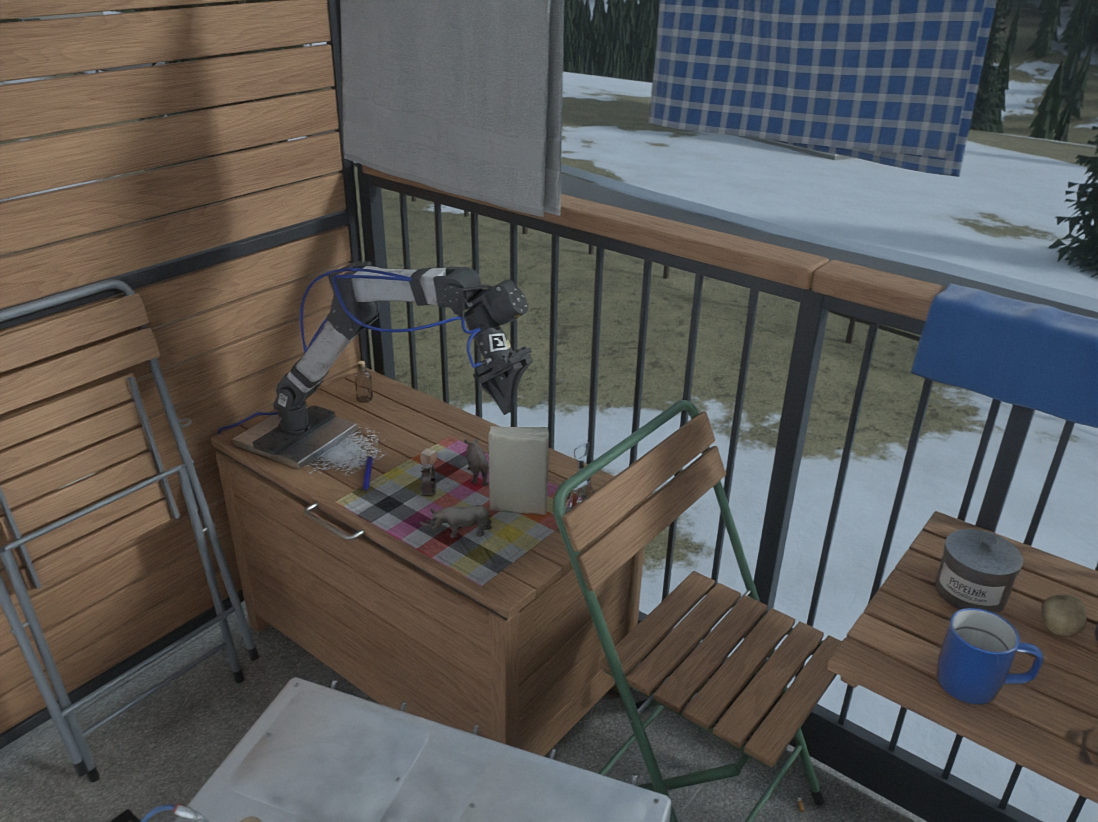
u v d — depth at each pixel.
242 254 1.965
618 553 1.455
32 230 1.608
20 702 1.892
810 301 1.527
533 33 1.388
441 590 1.661
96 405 1.743
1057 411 1.318
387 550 1.754
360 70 1.666
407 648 1.824
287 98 1.932
